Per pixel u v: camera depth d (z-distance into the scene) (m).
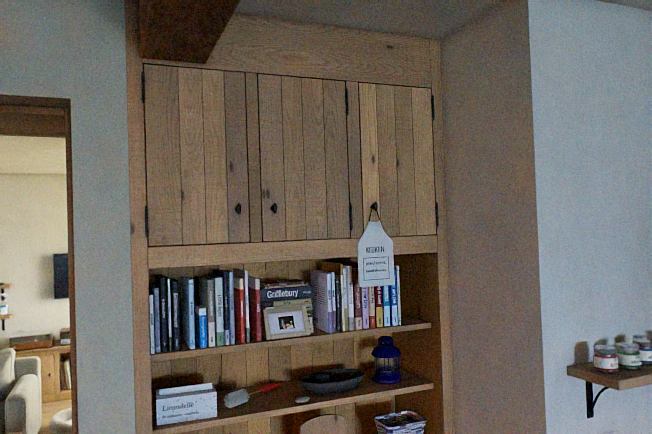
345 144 2.033
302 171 1.961
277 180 1.922
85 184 1.675
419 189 2.156
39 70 1.635
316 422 2.077
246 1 1.796
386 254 2.063
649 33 1.987
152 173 1.754
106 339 1.683
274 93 1.929
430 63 2.198
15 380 4.853
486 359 1.996
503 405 1.914
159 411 1.842
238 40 1.883
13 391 4.297
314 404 2.018
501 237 1.904
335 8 1.877
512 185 1.846
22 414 4.197
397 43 2.139
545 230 1.754
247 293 1.958
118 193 1.712
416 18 1.992
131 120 1.735
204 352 1.865
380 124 2.096
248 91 1.891
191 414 1.877
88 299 1.667
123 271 1.709
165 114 1.777
